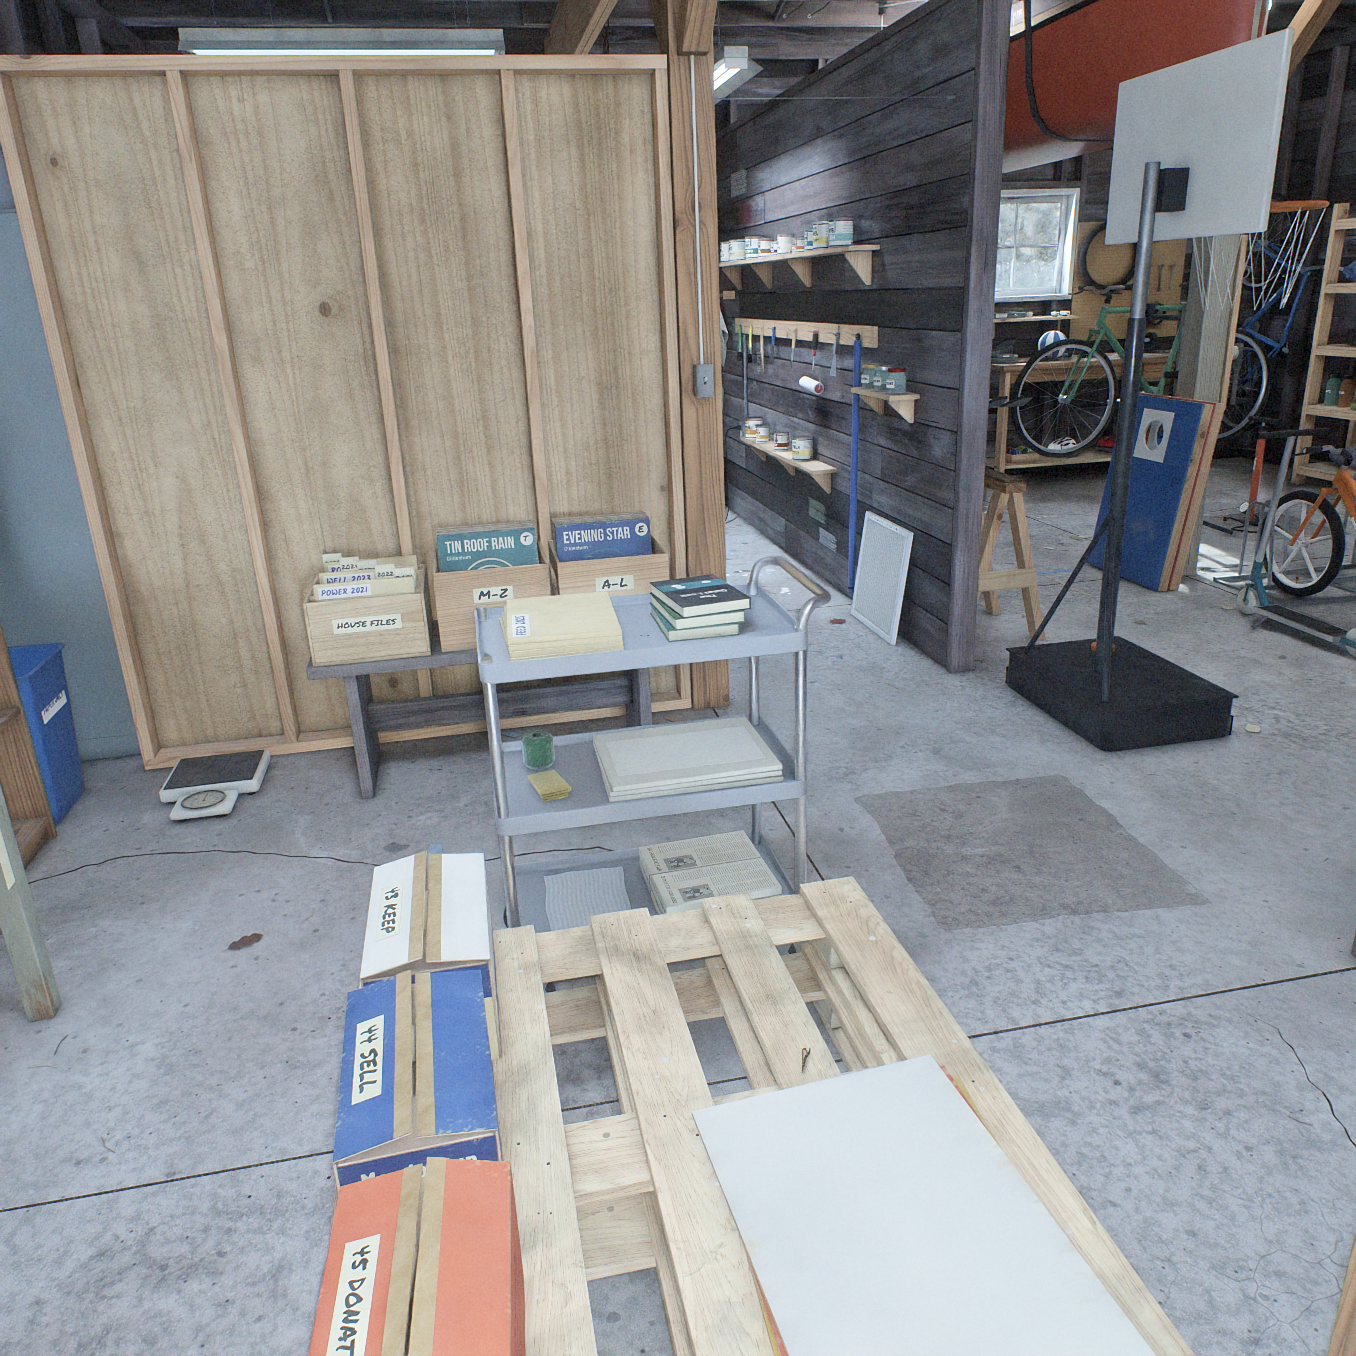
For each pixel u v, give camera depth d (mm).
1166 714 3463
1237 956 2415
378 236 3336
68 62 2958
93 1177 1930
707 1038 2222
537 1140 1590
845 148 4725
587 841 3043
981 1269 1327
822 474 5355
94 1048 2269
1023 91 4140
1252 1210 1764
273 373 3402
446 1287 1116
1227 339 5064
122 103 3087
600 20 4830
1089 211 7950
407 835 3120
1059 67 3949
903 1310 1278
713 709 3968
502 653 2134
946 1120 1564
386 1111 1366
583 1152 1593
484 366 3526
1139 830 2978
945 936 2534
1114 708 3439
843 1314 1276
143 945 2632
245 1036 2287
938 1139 1530
